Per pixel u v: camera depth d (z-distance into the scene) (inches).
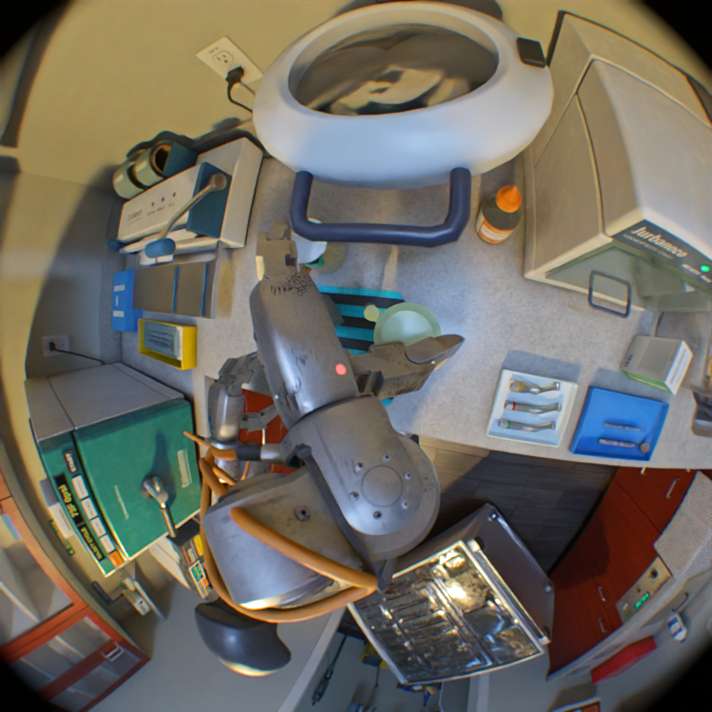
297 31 6.22
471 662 21.18
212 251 21.80
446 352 6.17
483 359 15.59
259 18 4.84
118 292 25.13
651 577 11.86
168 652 20.70
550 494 44.80
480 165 3.43
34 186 10.52
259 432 38.23
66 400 15.65
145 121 11.46
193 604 35.85
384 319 12.94
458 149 3.19
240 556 2.54
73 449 11.24
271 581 2.36
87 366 25.89
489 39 2.15
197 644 25.86
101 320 26.92
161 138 14.69
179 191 14.40
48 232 15.38
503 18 3.22
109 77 4.91
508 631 21.08
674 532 11.92
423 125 3.12
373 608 37.30
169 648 21.79
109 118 9.02
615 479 34.39
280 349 4.28
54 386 17.01
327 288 18.39
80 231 20.17
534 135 2.88
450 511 53.66
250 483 3.47
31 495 14.23
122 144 13.38
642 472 25.96
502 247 14.12
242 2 3.43
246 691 18.47
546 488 45.10
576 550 37.13
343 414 3.92
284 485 3.32
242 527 2.54
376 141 3.48
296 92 4.18
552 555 44.89
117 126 10.51
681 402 9.43
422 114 3.01
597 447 13.00
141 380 25.93
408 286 16.58
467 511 52.24
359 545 2.91
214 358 23.23
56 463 9.61
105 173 17.37
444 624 27.96
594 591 23.46
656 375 8.09
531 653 16.22
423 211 15.44
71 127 7.30
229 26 4.94
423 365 5.67
